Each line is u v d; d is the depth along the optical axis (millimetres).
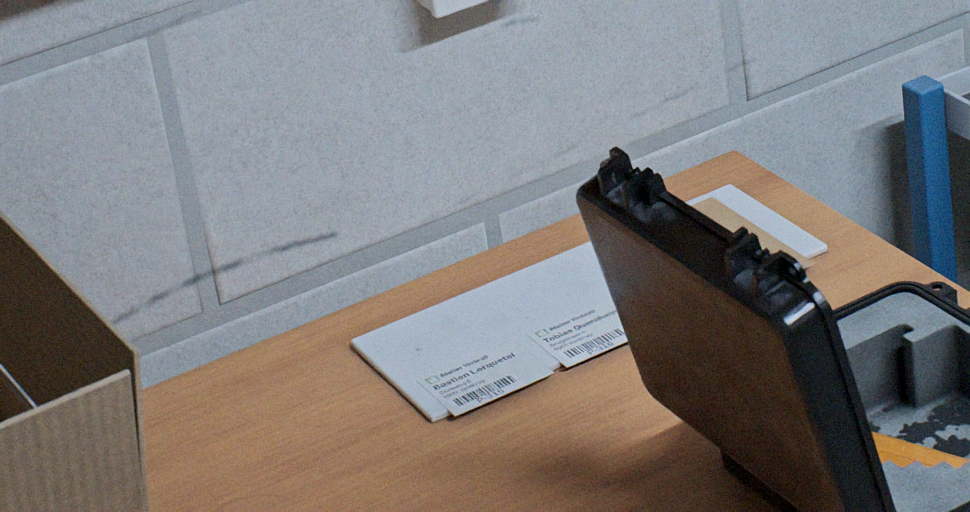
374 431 1564
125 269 1635
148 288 1648
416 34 1701
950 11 1956
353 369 1637
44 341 1285
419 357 1629
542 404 1568
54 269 1252
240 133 1651
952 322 1476
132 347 1170
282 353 1668
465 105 1739
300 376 1637
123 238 1627
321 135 1684
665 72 1825
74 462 1128
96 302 1631
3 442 1093
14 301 1319
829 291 1650
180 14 1603
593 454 1509
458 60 1725
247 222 1674
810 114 1911
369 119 1701
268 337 1711
